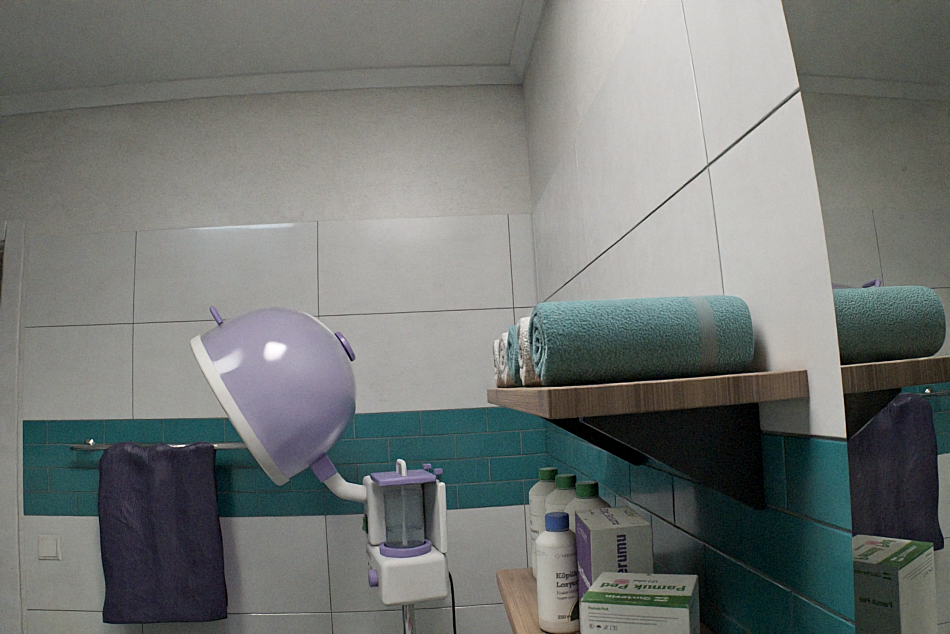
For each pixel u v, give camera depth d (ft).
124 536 5.308
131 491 5.427
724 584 2.175
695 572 2.449
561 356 1.799
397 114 6.437
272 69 6.191
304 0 5.071
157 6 4.900
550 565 2.430
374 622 5.666
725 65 2.040
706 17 2.147
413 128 6.425
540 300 6.060
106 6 4.797
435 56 6.192
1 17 4.727
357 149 6.352
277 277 6.092
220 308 6.008
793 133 1.665
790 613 1.716
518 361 2.485
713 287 2.261
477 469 5.951
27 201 6.034
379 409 5.973
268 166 6.264
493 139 6.465
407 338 6.091
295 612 5.627
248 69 6.140
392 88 6.477
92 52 5.457
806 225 1.635
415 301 6.149
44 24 4.912
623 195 3.303
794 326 1.720
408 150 6.386
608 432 1.897
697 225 2.377
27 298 5.876
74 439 5.710
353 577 5.718
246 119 6.323
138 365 5.867
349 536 5.775
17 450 5.648
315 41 5.740
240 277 6.066
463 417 6.016
